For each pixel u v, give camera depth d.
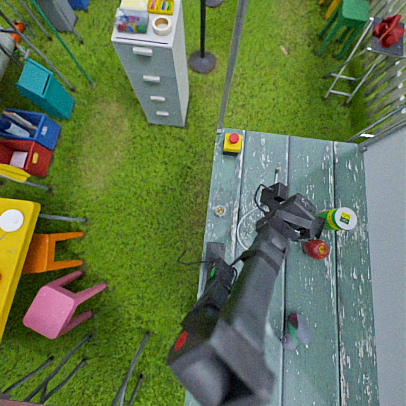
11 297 0.772
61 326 0.904
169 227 1.301
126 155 1.414
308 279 0.579
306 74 1.602
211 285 0.287
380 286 0.551
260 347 0.179
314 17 1.710
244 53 1.613
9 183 1.325
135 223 1.310
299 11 1.748
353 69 1.586
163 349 1.153
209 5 1.720
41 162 1.312
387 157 0.578
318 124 1.486
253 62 1.600
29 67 1.159
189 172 1.381
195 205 1.345
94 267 1.228
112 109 1.493
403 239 0.505
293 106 1.518
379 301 0.549
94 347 1.148
